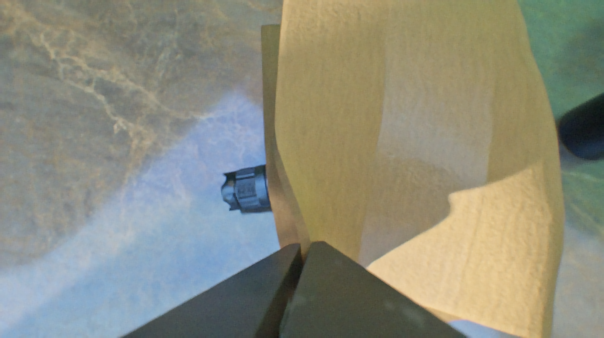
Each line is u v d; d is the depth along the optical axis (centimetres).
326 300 5.7
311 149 13.3
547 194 13.2
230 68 22.6
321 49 13.4
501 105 13.2
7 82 23.9
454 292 14.2
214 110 21.9
